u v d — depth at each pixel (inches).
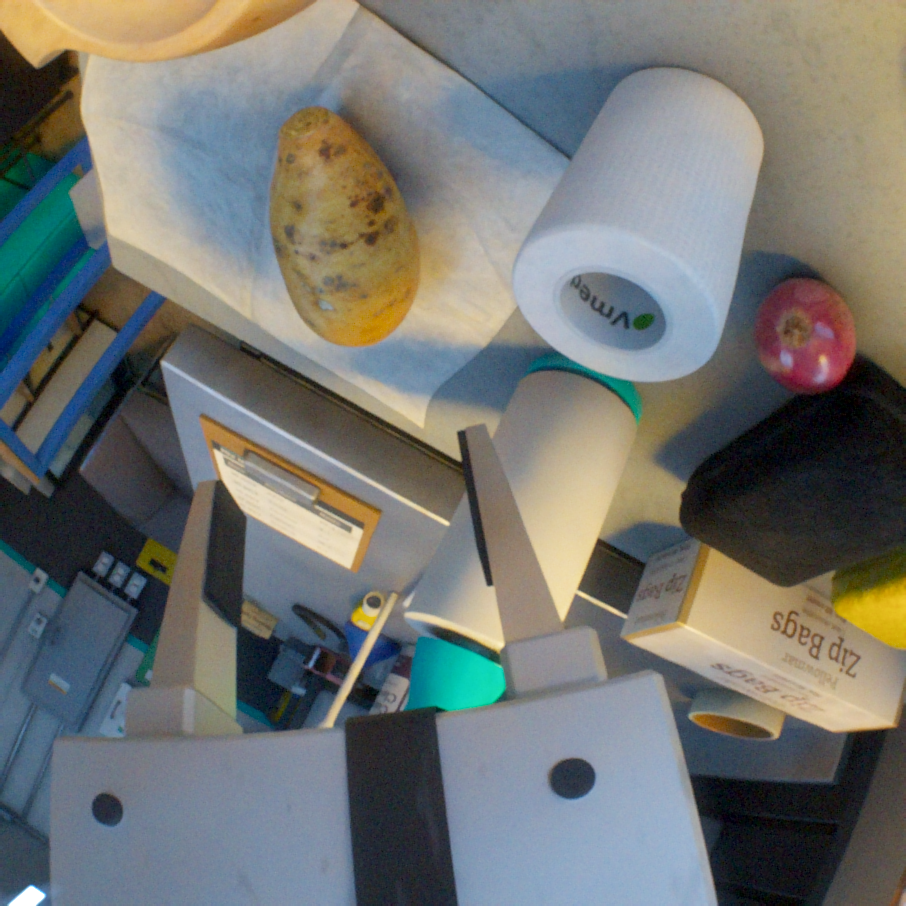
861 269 6.78
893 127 5.04
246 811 3.35
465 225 9.35
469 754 3.46
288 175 7.56
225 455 20.67
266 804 3.38
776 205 6.74
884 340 7.44
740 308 8.37
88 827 3.28
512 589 4.94
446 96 7.44
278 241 8.36
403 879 2.90
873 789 16.68
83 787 3.49
